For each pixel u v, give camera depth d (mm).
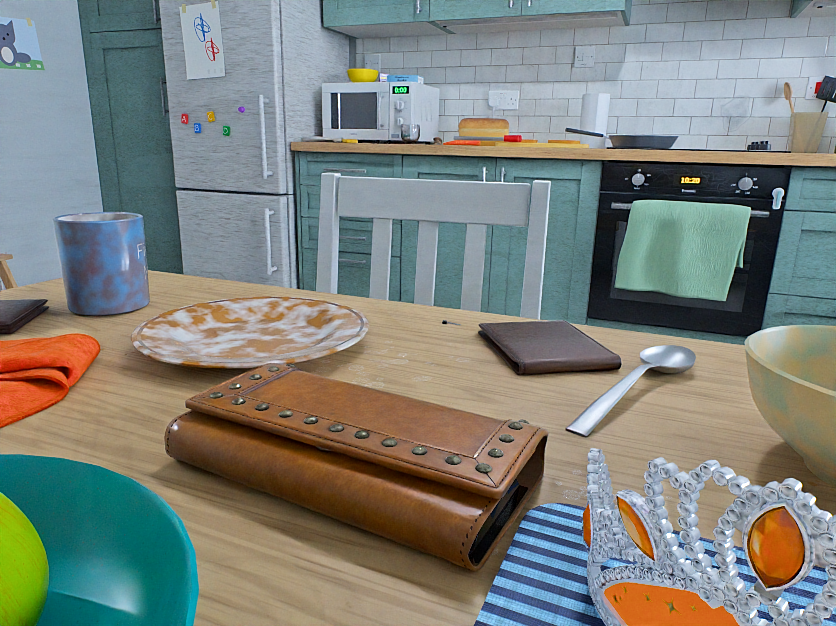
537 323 562
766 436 377
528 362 465
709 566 176
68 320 582
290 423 308
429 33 2819
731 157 1981
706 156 2008
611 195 2159
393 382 449
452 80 2877
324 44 2789
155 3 2665
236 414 318
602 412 389
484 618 225
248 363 432
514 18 2444
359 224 2598
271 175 2605
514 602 233
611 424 389
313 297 688
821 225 1959
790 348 382
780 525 152
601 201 2177
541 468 327
